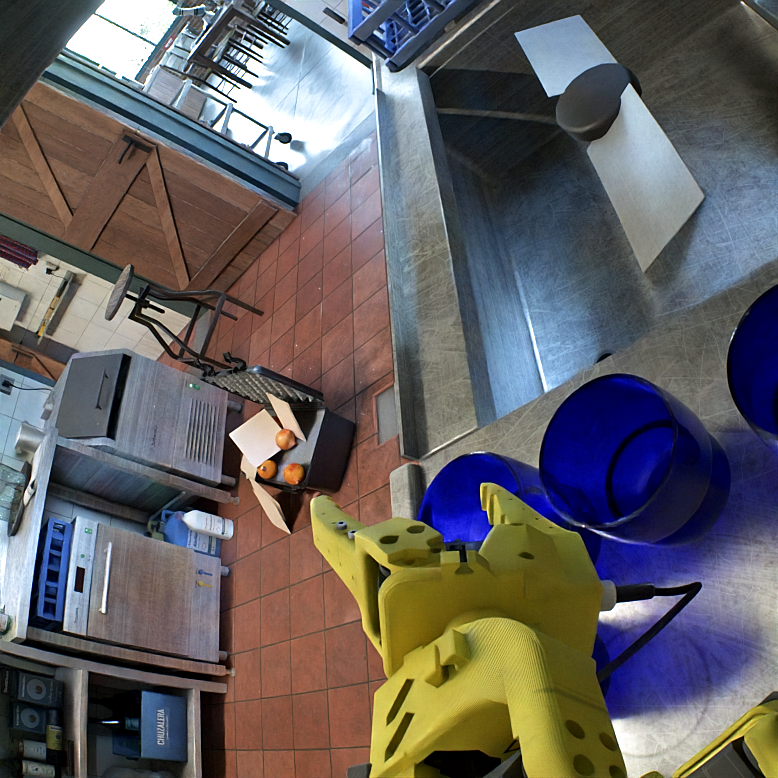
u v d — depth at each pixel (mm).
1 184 2850
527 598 167
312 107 4000
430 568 172
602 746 108
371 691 1706
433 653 151
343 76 3803
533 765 102
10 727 1876
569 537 197
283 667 2056
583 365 800
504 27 831
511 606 172
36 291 3758
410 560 182
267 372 2005
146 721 2015
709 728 290
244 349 3247
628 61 878
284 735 1914
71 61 2625
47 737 1846
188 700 2180
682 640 328
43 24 499
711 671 306
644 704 328
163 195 3100
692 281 711
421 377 604
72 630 1887
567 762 99
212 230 3369
